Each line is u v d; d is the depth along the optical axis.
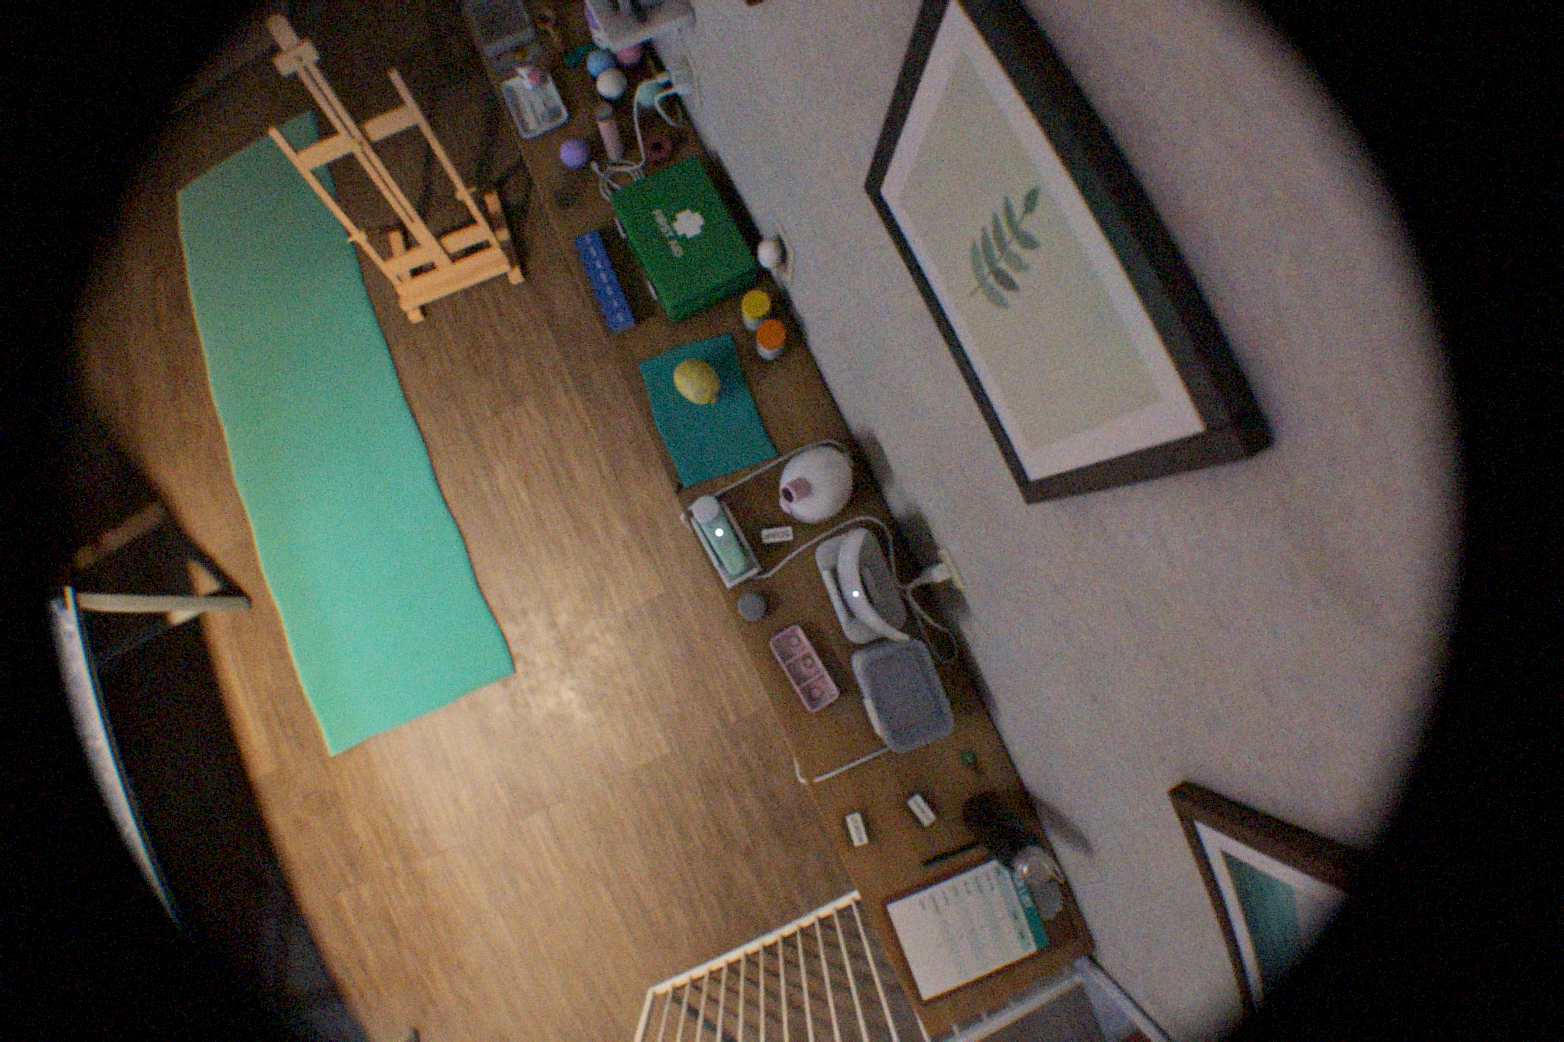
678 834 1.839
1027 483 0.566
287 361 2.047
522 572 1.949
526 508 1.977
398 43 2.239
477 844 1.834
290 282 2.089
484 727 1.884
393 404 2.016
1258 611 0.375
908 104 0.465
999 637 0.893
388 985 1.766
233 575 1.950
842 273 0.851
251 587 1.945
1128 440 0.408
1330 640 0.321
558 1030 1.751
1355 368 0.247
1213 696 0.456
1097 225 0.341
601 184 1.260
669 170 1.167
